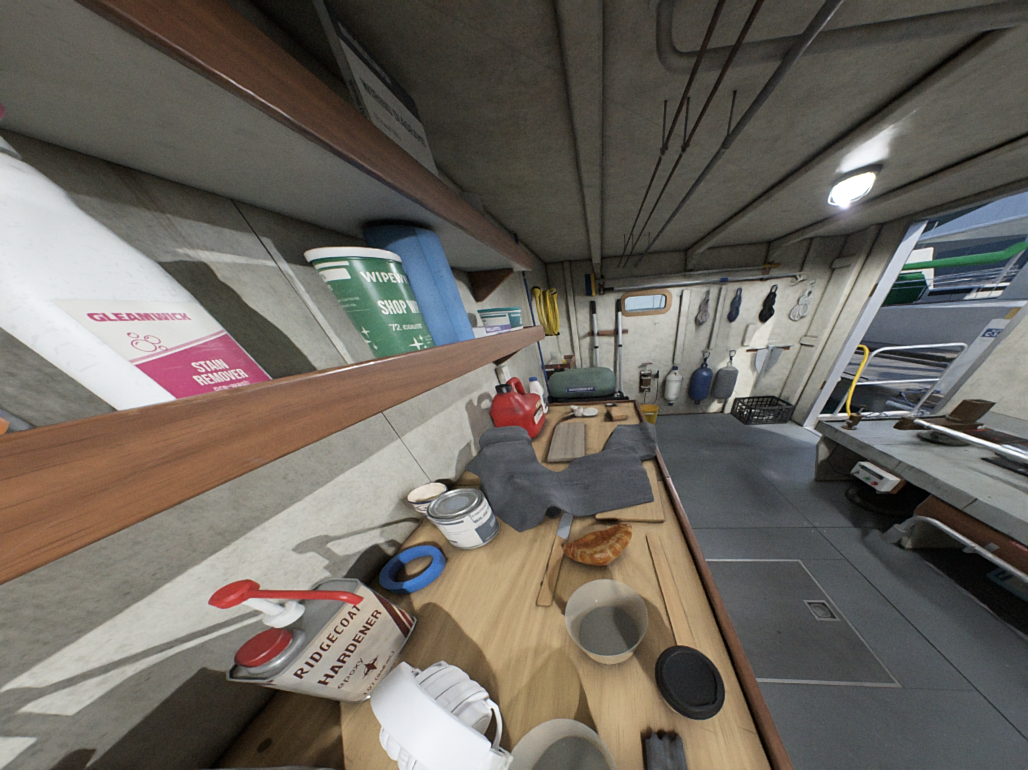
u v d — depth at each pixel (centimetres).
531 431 100.2
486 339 56.5
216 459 16.6
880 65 55.8
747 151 83.9
